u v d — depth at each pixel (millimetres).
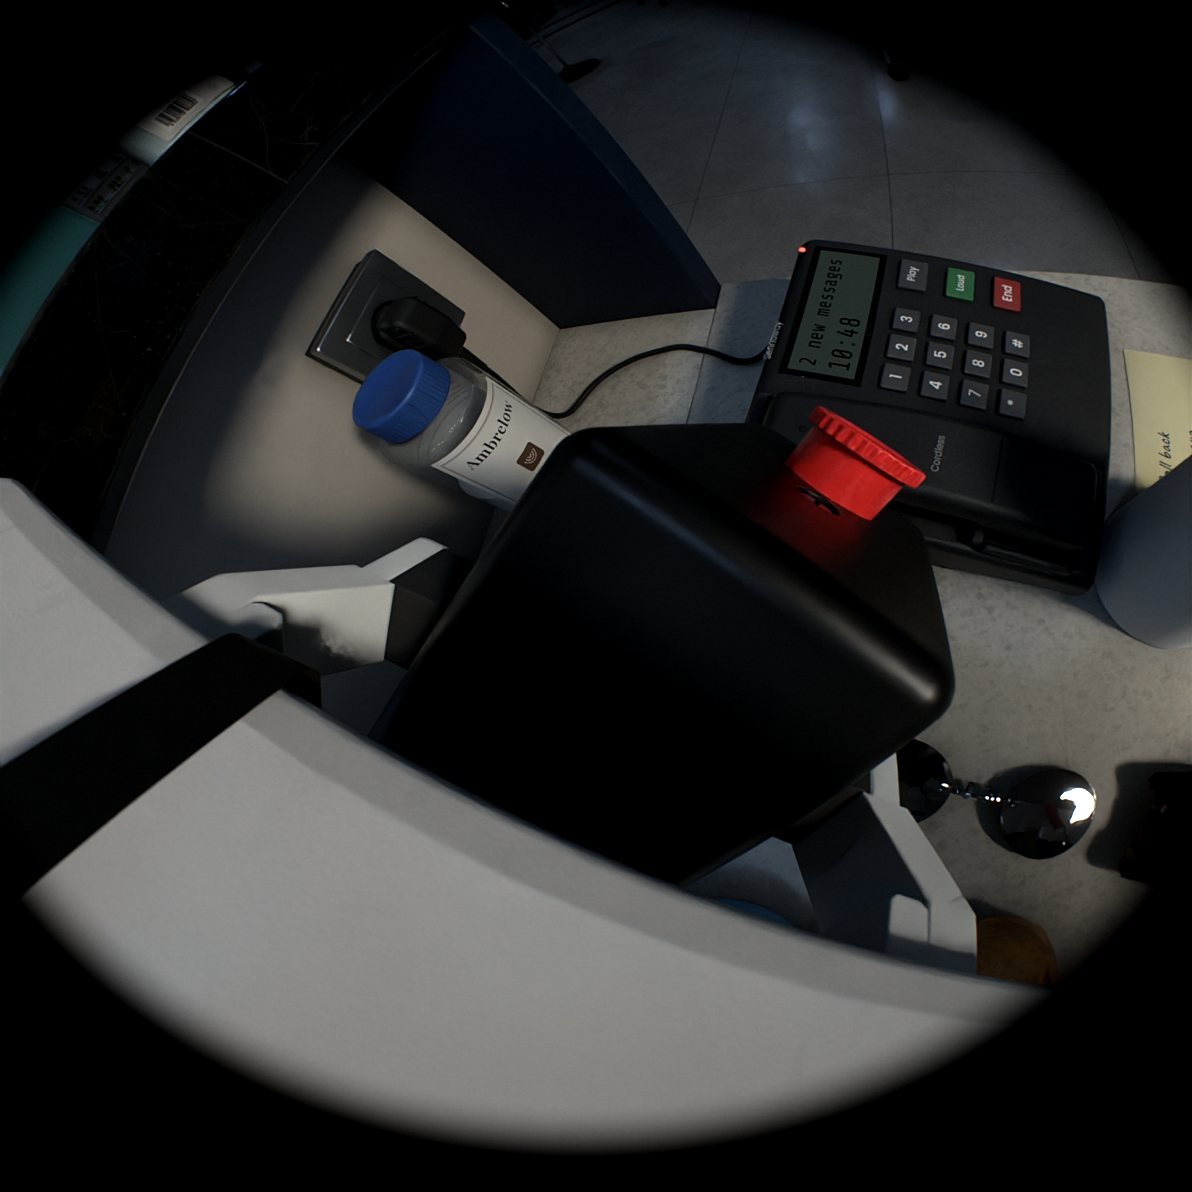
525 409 283
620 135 1862
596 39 2573
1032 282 226
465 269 368
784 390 265
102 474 109
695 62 1829
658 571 52
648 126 1787
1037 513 185
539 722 65
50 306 87
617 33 2459
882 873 57
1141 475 206
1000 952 149
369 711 365
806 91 1403
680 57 1915
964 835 212
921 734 240
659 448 57
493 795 73
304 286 277
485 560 63
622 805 63
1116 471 214
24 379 87
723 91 1635
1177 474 134
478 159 263
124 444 112
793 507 63
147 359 112
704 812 58
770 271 1272
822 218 1230
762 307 358
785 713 50
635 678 57
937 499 199
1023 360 224
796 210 1282
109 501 125
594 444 53
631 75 2062
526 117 224
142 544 235
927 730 239
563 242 337
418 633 81
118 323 103
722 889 265
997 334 230
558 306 424
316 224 270
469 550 422
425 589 79
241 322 253
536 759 67
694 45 1908
